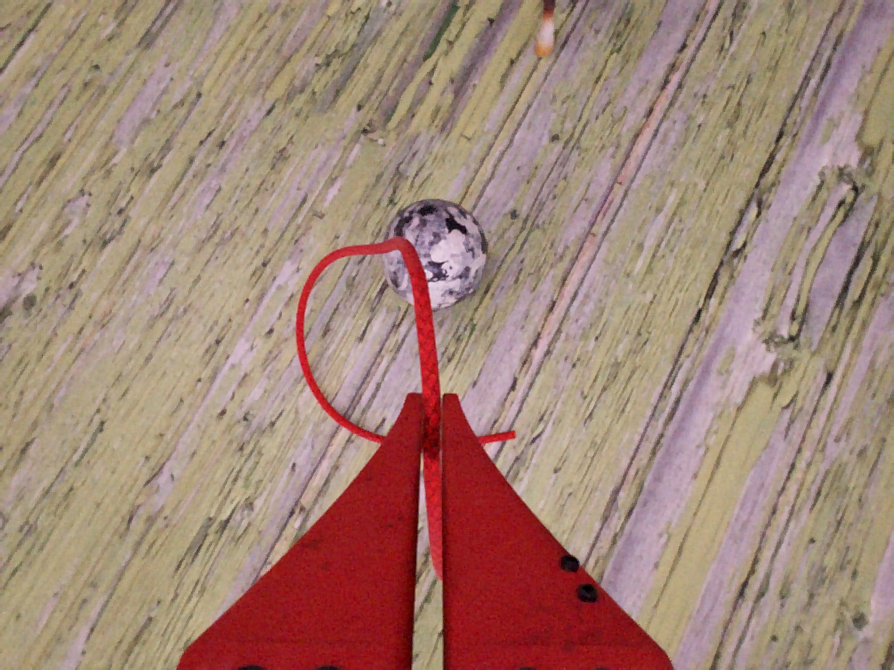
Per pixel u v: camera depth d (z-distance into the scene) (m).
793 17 0.383
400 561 0.093
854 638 0.309
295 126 0.379
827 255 0.351
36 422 0.346
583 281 0.352
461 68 0.384
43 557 0.330
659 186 0.363
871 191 0.358
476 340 0.347
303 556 0.093
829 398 0.334
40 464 0.341
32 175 0.378
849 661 0.306
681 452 0.330
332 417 0.337
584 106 0.375
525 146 0.371
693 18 0.386
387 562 0.092
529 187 0.366
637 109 0.374
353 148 0.375
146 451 0.340
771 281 0.349
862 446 0.328
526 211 0.362
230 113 0.383
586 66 0.381
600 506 0.326
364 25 0.393
